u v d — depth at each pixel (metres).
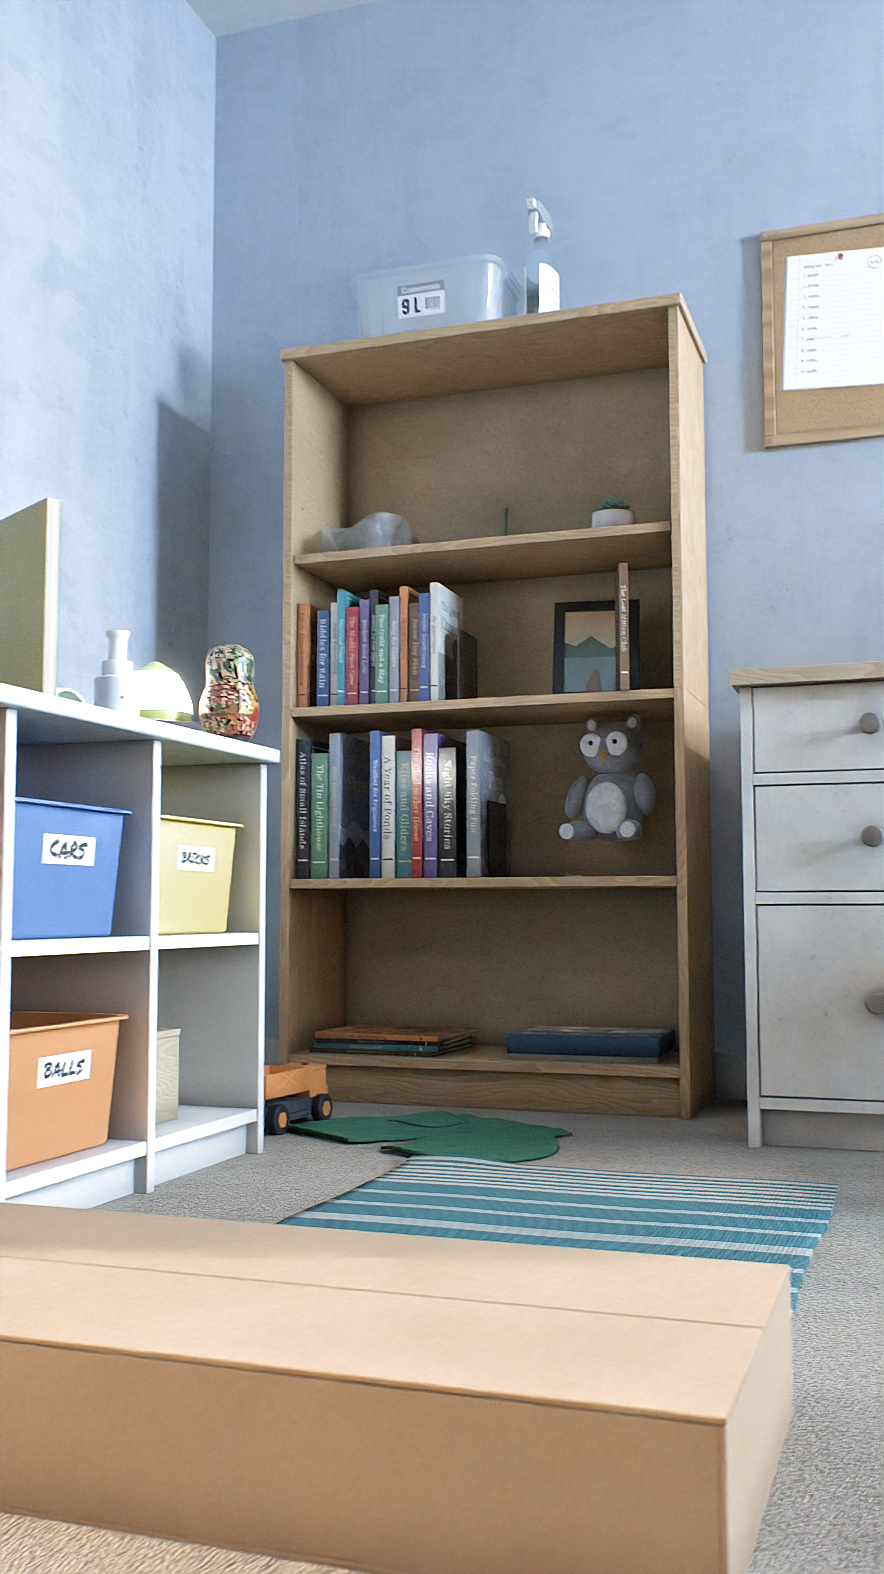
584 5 3.071
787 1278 1.036
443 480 3.065
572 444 2.975
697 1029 2.594
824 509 2.816
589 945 2.878
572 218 3.041
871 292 2.807
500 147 3.109
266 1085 2.316
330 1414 0.807
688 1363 0.825
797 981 2.206
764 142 2.915
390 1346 0.857
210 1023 2.197
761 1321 0.908
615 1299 0.960
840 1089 2.172
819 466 2.826
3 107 2.579
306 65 3.288
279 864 3.147
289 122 3.290
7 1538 0.837
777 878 2.228
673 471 2.600
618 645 2.647
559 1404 0.765
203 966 2.209
